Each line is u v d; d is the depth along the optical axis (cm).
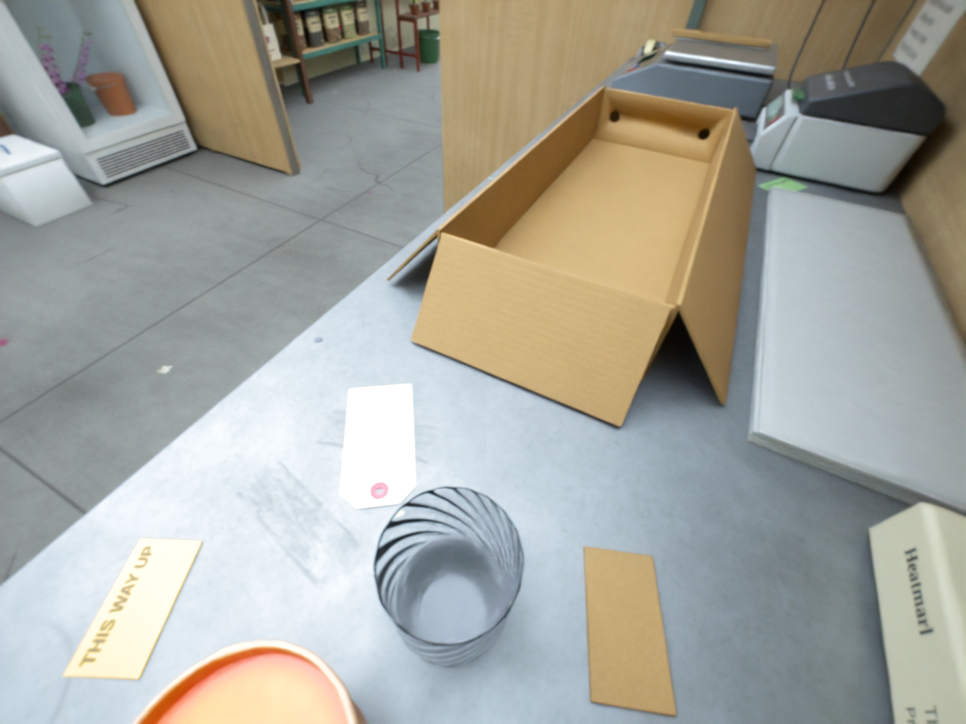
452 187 209.5
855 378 41.1
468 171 199.6
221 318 170.6
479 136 185.8
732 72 95.0
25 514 114.6
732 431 38.6
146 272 189.4
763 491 34.6
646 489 34.3
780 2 118.9
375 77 415.1
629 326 36.7
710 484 34.9
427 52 450.1
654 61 101.7
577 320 38.2
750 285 54.2
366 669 25.6
